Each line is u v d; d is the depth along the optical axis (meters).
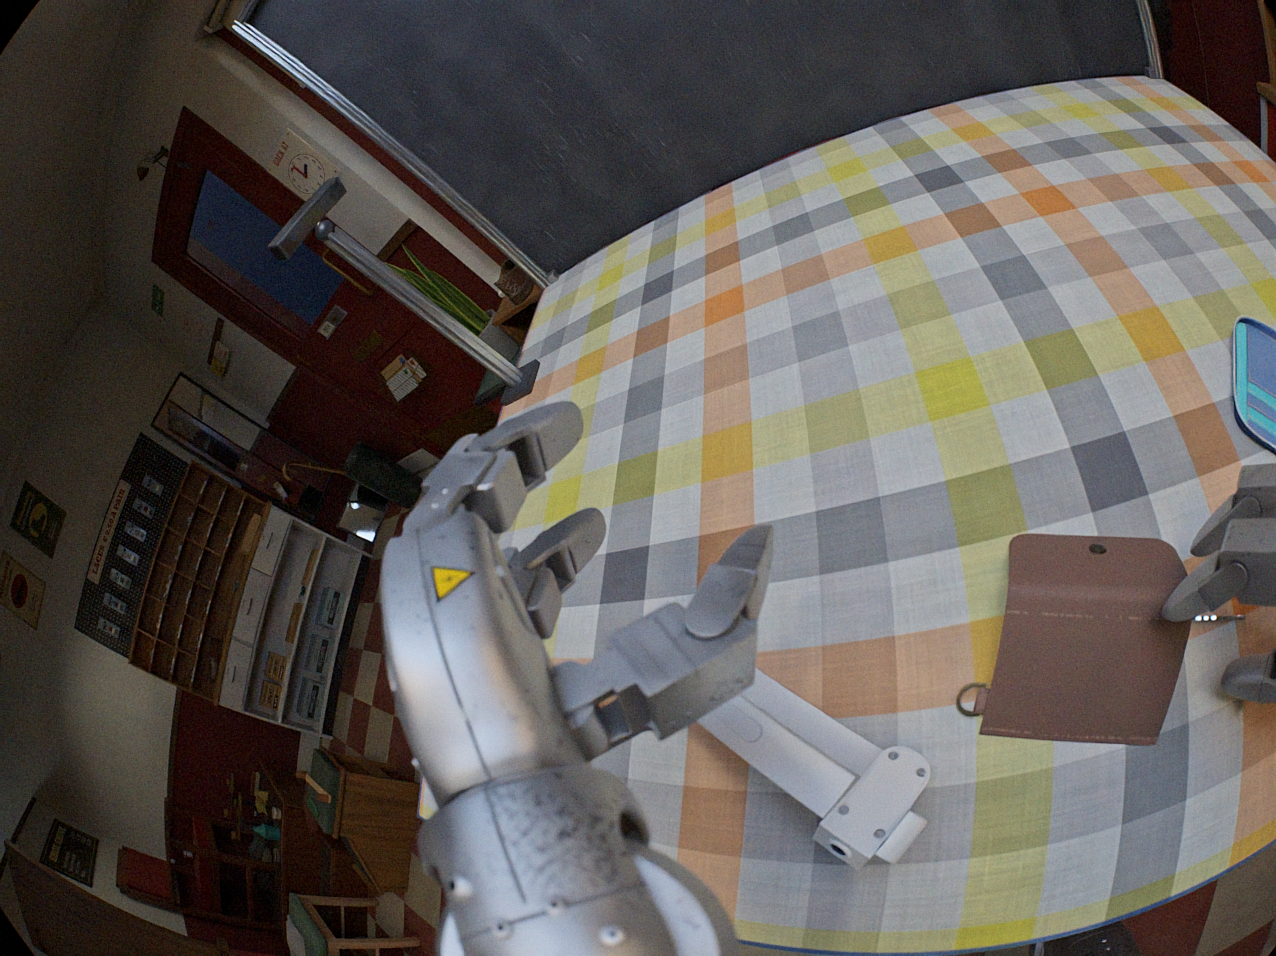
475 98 0.519
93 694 1.037
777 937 0.191
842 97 0.481
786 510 0.343
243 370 2.033
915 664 0.240
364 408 2.290
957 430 0.286
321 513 2.752
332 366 2.005
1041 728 0.170
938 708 0.219
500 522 0.157
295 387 2.167
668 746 0.307
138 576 1.522
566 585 0.218
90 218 0.780
